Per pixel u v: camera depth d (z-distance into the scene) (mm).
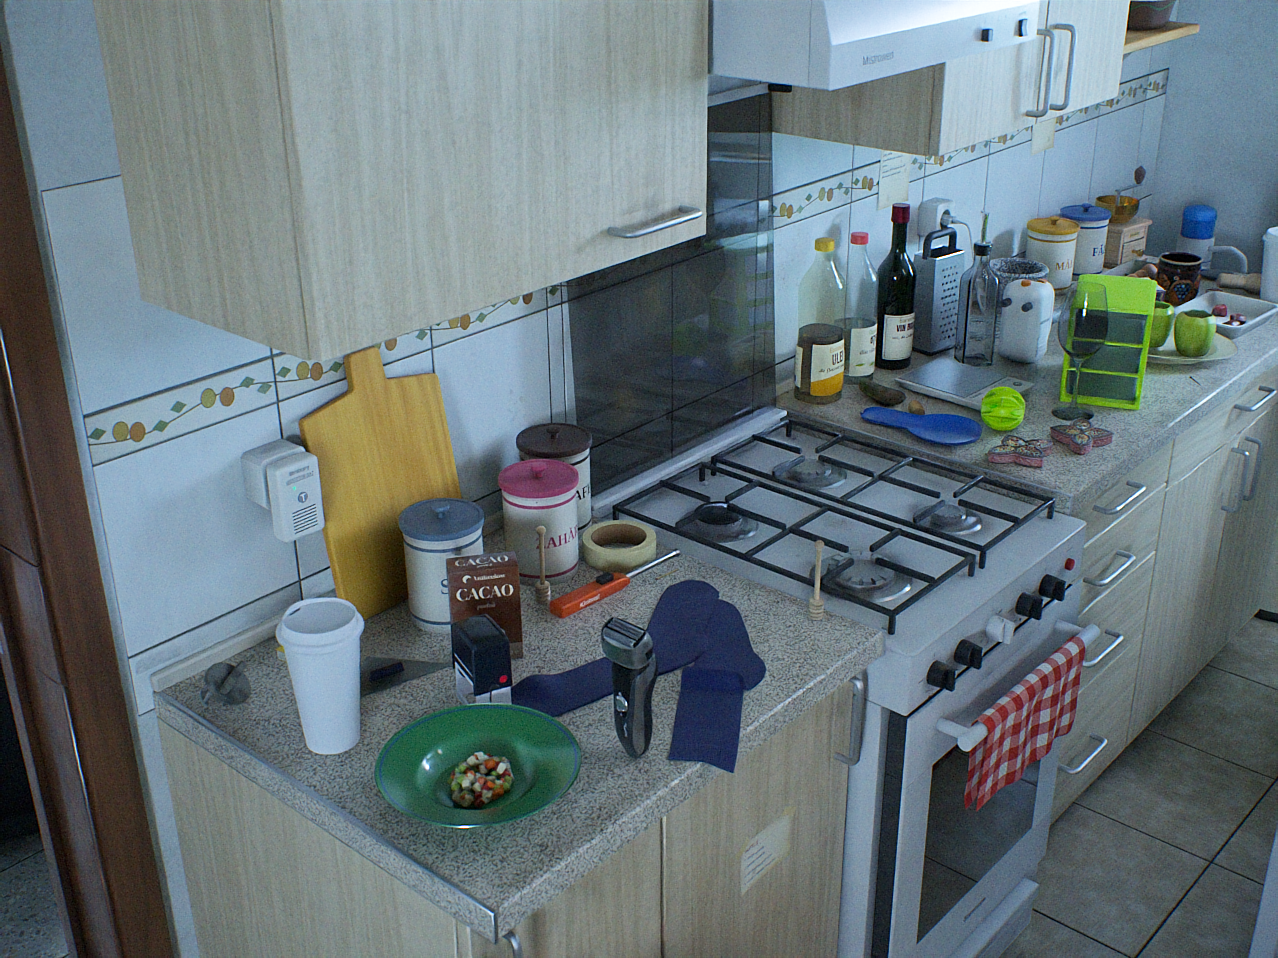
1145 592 2723
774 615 1897
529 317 2077
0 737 2666
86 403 1589
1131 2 2964
